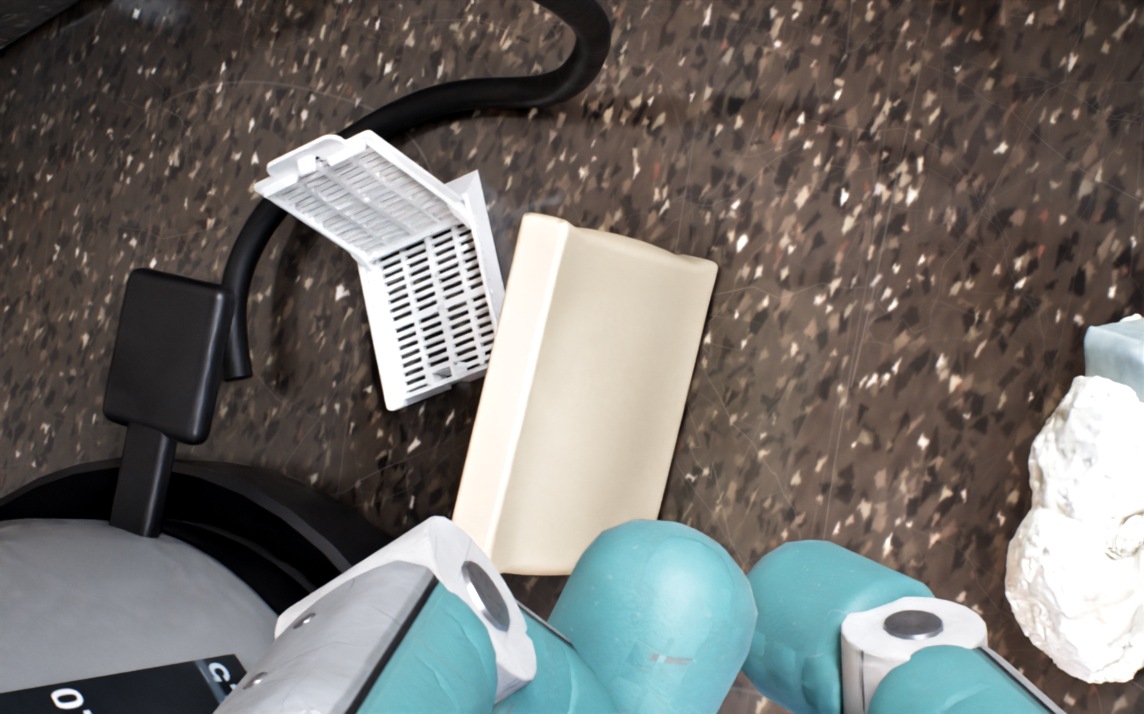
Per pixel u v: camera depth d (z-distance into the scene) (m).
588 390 0.302
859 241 0.316
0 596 0.298
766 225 0.325
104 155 0.414
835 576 0.216
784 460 0.320
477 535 0.289
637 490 0.324
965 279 0.305
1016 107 0.303
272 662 0.143
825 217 0.320
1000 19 0.306
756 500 0.322
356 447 0.369
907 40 0.314
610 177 0.343
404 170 0.340
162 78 0.406
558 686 0.178
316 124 0.382
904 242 0.312
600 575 0.191
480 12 0.362
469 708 0.149
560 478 0.301
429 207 0.352
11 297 0.426
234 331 0.376
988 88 0.306
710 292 0.328
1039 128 0.301
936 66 0.311
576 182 0.347
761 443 0.322
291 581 0.348
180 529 0.354
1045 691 0.292
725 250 0.329
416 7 0.371
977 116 0.307
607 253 0.297
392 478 0.364
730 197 0.330
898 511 0.308
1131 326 0.267
